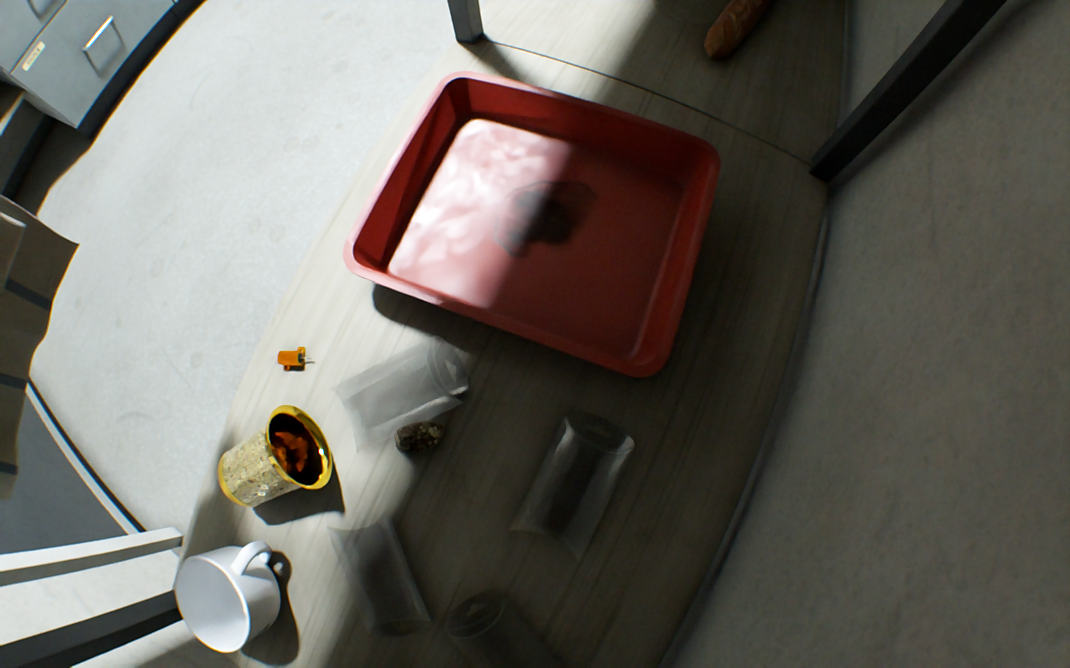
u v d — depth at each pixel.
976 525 0.147
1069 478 0.099
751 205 0.482
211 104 0.805
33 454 0.480
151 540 0.519
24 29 0.397
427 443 0.401
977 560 0.135
